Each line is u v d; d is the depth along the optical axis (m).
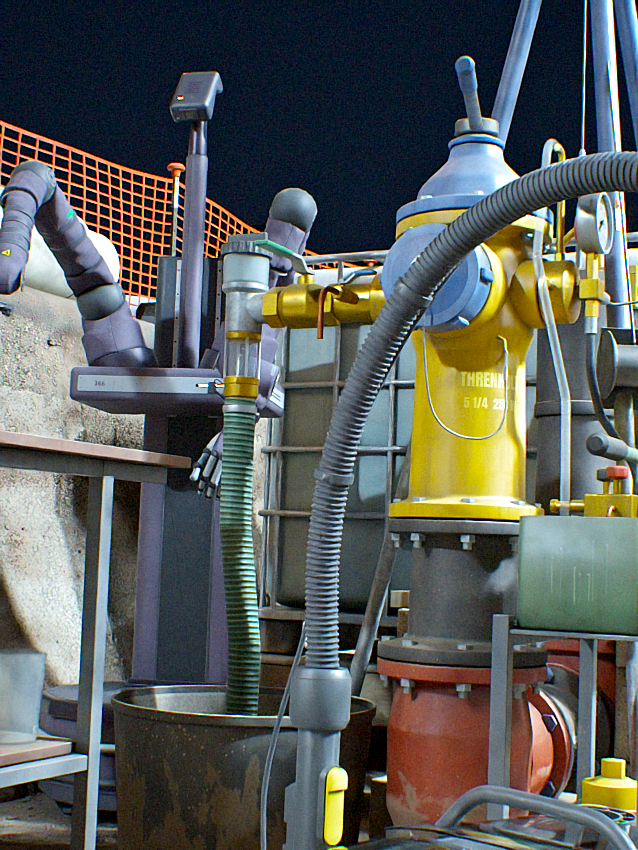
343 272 3.770
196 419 3.292
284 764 2.253
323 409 3.732
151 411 3.226
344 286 2.445
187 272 3.220
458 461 2.298
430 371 2.349
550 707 2.474
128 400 3.023
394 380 3.616
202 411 3.178
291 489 3.754
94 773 2.209
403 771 2.276
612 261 2.714
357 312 2.497
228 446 2.593
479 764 2.227
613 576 1.886
